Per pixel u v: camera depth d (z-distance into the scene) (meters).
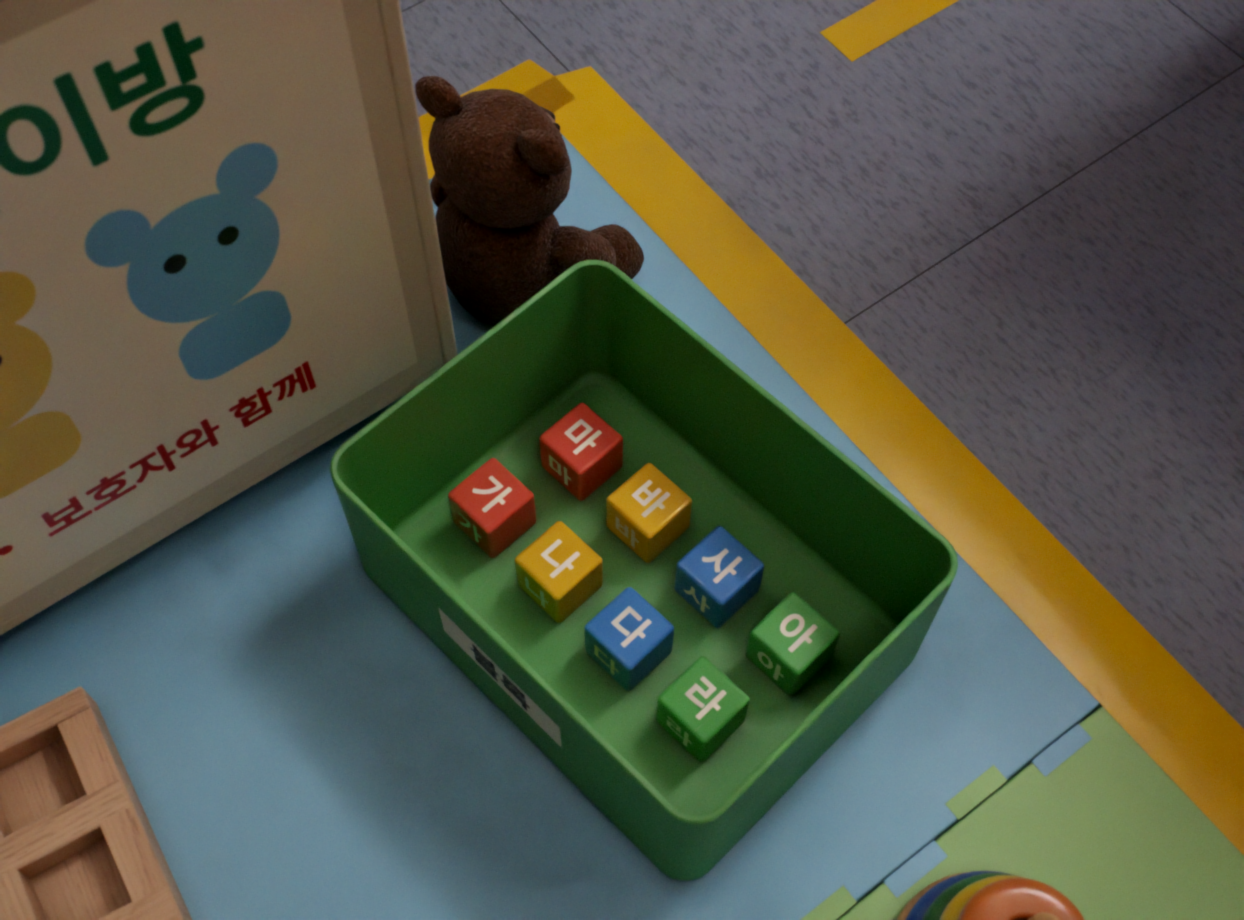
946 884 0.808
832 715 0.790
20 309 0.678
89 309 0.706
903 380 1.021
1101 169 1.118
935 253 1.076
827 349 1.022
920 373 1.024
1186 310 1.054
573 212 1.076
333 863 0.840
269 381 0.842
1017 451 0.994
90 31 0.589
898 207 1.096
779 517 0.942
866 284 1.061
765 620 0.872
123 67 0.613
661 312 0.878
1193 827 0.859
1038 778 0.872
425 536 0.940
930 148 1.125
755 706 0.887
